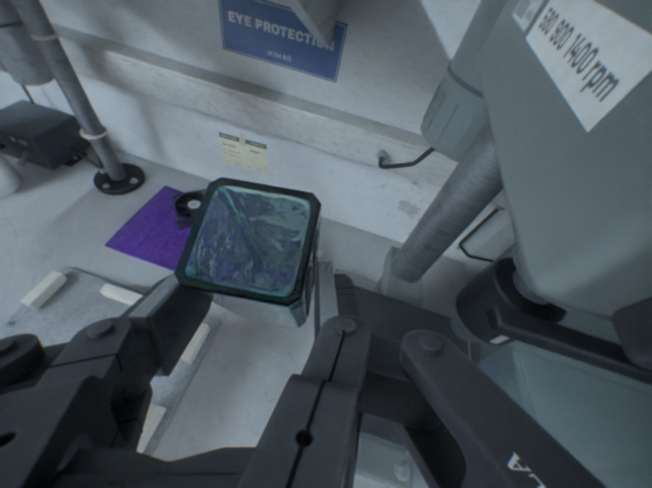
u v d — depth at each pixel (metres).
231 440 0.381
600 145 0.077
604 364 0.085
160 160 0.673
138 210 0.585
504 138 0.132
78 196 0.586
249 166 0.605
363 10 0.353
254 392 0.420
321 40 0.354
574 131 0.089
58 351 0.068
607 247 0.068
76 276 0.475
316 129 0.450
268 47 0.416
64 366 0.057
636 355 0.071
